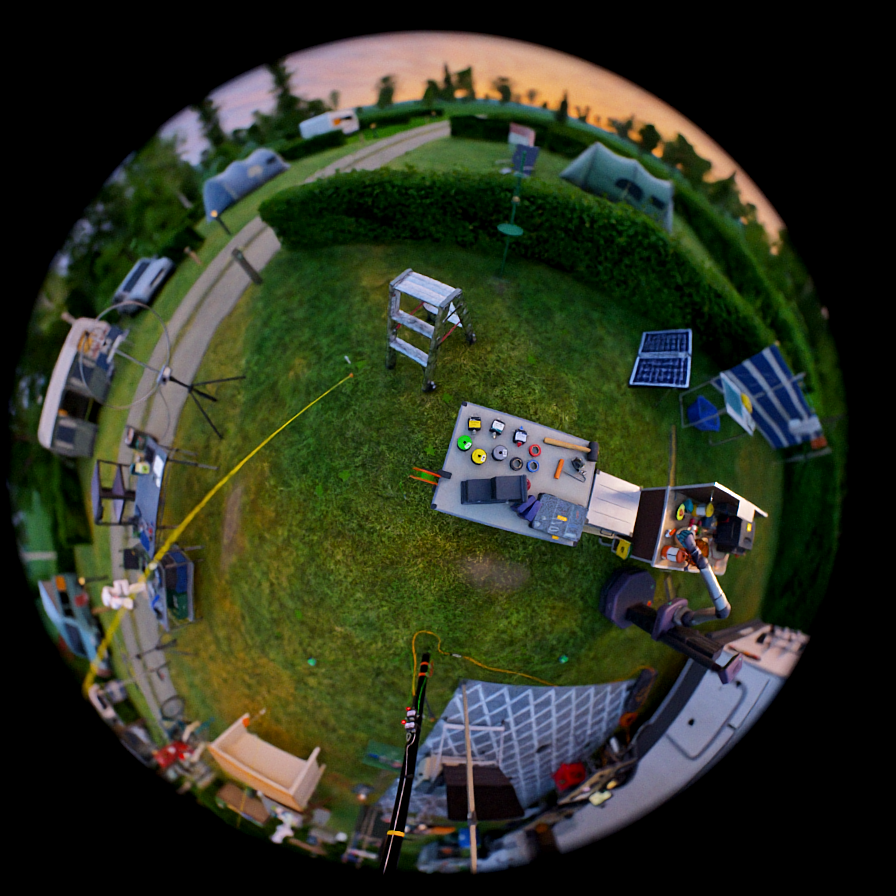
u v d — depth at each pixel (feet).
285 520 5.924
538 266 6.903
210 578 5.743
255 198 13.146
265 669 5.014
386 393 6.378
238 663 5.050
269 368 6.943
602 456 5.634
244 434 6.525
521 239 5.760
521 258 6.684
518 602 5.148
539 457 3.464
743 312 2.501
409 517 5.756
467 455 3.552
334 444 6.231
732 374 4.188
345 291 7.304
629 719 3.280
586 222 3.917
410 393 6.322
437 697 4.694
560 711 4.118
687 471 5.217
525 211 4.585
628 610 3.995
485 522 3.357
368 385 6.413
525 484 2.674
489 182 3.978
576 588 5.029
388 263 7.448
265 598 5.556
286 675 4.987
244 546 5.896
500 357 6.345
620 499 3.424
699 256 7.433
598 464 5.593
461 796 1.546
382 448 6.111
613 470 5.528
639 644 4.322
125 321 13.237
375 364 6.576
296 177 13.098
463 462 3.538
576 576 5.126
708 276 2.841
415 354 5.482
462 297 4.211
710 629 3.670
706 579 1.835
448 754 4.005
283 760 3.069
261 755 2.827
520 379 6.186
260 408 6.676
